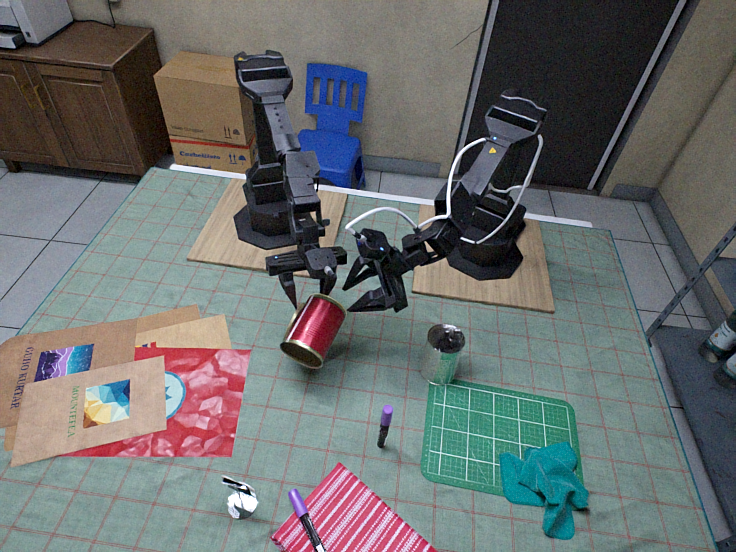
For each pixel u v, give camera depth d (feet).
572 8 7.141
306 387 3.163
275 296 3.683
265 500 2.659
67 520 2.518
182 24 7.632
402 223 4.400
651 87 7.781
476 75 7.984
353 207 4.508
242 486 2.405
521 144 2.906
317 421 3.004
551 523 2.613
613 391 3.319
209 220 4.173
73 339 3.271
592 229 4.548
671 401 6.182
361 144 8.902
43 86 7.044
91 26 7.558
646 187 9.002
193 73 7.275
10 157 8.052
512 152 3.344
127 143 7.631
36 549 2.417
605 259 4.266
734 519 4.825
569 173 9.170
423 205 4.547
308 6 7.270
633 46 7.443
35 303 6.501
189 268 3.817
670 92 7.702
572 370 3.415
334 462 2.834
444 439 2.975
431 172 9.184
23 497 2.578
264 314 3.555
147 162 8.047
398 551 2.497
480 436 3.006
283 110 2.969
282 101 2.991
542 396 3.239
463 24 7.253
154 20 7.627
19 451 2.731
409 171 9.213
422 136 8.669
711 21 6.922
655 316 7.189
